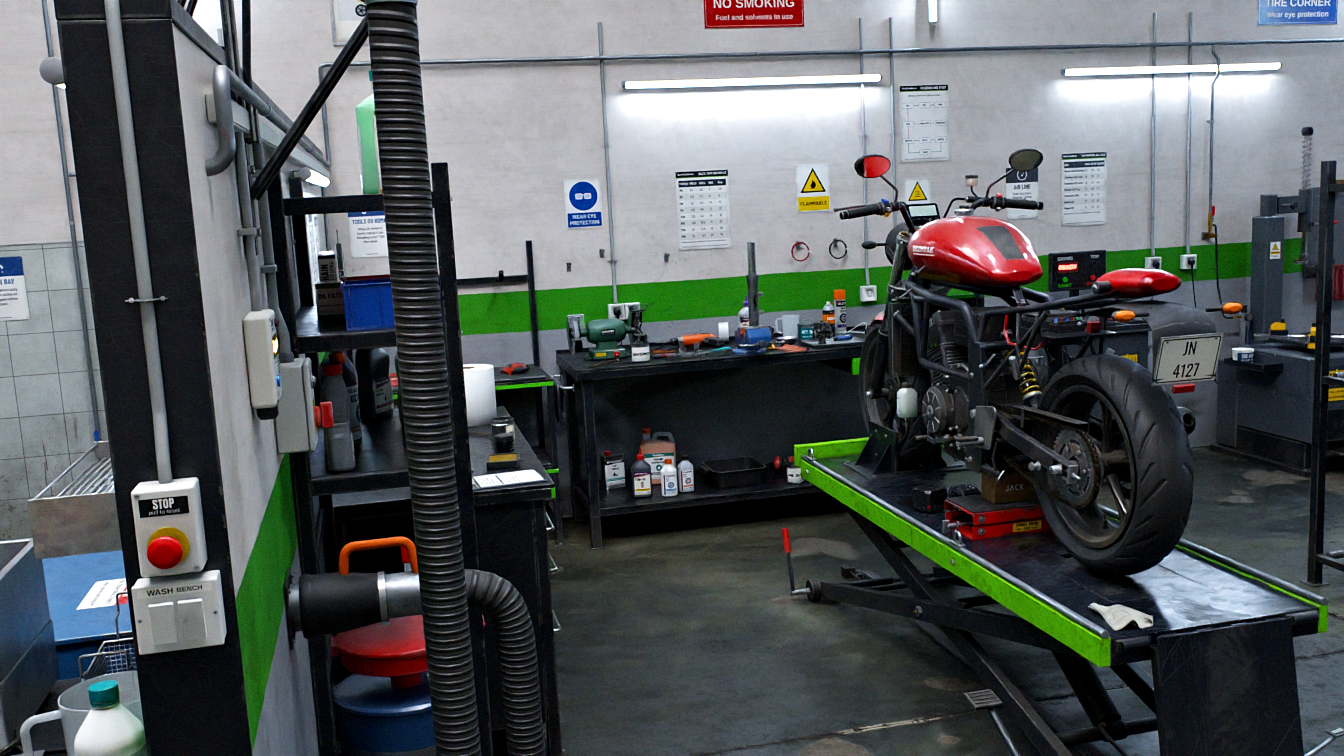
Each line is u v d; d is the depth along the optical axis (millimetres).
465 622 2004
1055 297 7149
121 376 1487
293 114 5998
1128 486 6680
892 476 4674
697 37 6427
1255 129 7316
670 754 3792
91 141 1443
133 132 1446
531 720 2398
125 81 1433
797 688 4238
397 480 2659
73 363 5907
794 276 6742
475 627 2743
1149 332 7334
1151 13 7044
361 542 2292
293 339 2561
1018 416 3760
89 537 1843
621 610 5111
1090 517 3534
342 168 6089
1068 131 7021
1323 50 7354
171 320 1492
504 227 6322
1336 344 6736
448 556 1968
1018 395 3969
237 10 5872
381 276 2919
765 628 4823
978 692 3458
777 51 6542
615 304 6478
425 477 1942
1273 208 7186
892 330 4364
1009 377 3973
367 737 2814
